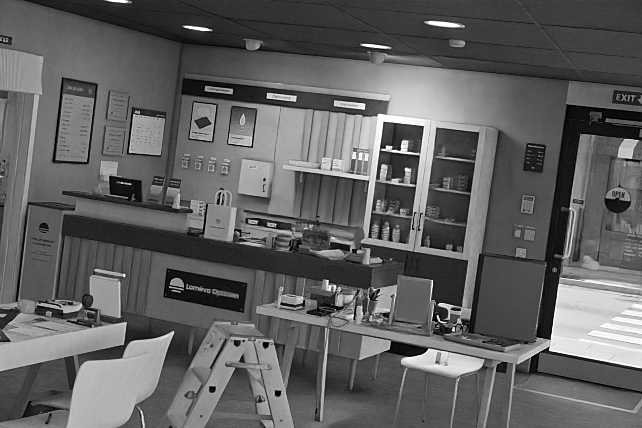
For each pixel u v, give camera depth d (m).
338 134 10.223
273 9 7.144
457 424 7.367
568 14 5.694
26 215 9.062
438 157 9.527
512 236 9.656
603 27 6.003
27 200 9.047
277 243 8.136
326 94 10.262
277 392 5.326
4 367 4.460
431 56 8.953
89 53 9.534
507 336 6.221
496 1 5.571
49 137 9.193
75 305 5.224
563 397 8.719
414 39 7.843
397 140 10.041
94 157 9.819
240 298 8.223
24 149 8.954
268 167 10.433
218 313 8.300
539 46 7.279
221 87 10.673
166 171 10.965
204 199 10.781
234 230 8.814
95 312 5.092
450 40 7.544
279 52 10.495
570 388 9.126
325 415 7.143
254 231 10.073
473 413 7.758
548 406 8.322
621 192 9.364
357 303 6.265
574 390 9.059
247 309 8.208
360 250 8.379
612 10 5.376
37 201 9.168
